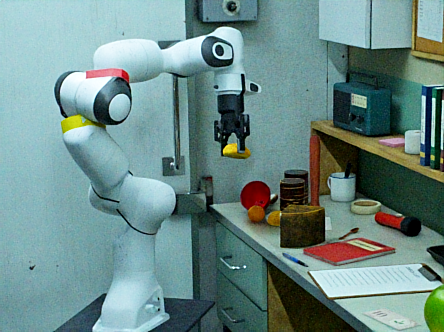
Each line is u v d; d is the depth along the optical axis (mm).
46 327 3376
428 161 2874
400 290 2642
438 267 2842
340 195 3547
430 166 2850
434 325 2249
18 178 3248
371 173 3581
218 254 3475
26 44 3177
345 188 3540
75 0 3203
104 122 2648
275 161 3645
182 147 3420
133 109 3335
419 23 3153
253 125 3588
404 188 3364
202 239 3604
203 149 3540
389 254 2959
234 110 2998
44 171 3272
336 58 3651
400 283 2696
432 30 3084
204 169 3555
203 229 3598
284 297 3126
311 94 3644
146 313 2901
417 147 3027
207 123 3526
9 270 3295
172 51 2984
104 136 2716
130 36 3285
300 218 3001
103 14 3242
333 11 3375
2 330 3326
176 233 3472
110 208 2888
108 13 3247
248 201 3439
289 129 3640
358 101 3315
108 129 3319
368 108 3270
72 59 3235
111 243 3397
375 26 3177
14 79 3185
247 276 3211
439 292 2254
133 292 2887
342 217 3351
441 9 3025
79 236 3354
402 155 3018
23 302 3333
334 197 3559
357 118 3297
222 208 3463
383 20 3183
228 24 3484
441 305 2235
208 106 3516
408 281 2711
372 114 3276
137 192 2838
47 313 3368
